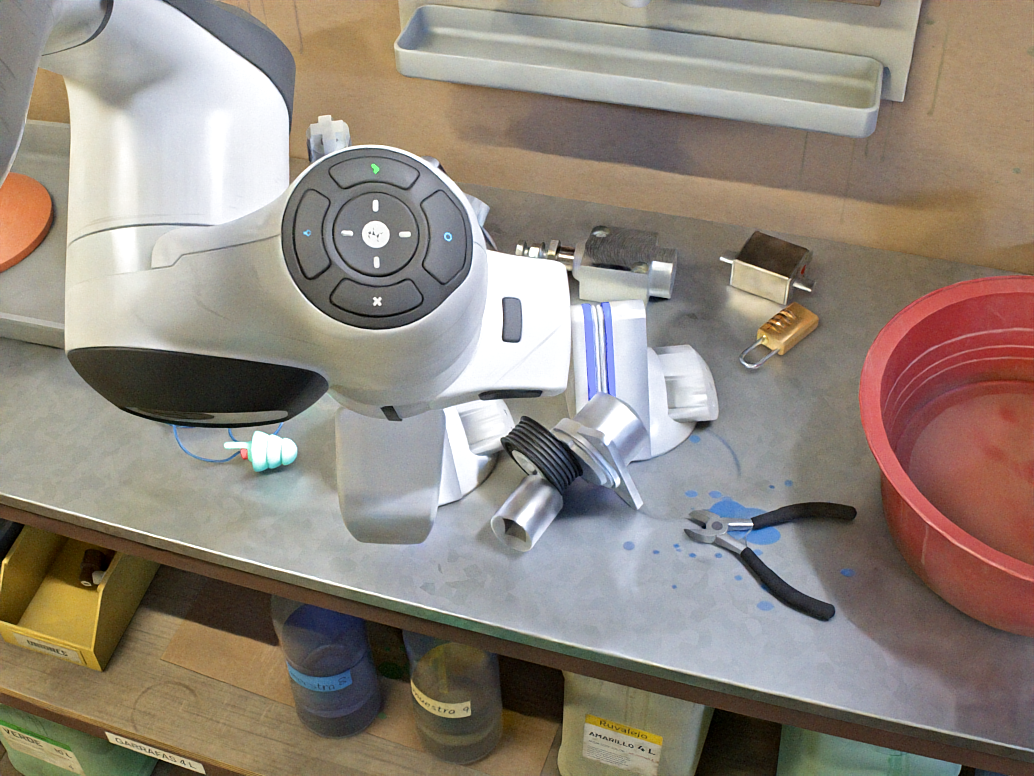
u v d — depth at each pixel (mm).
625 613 854
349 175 477
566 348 615
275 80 548
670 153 1107
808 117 927
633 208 1163
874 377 842
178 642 1320
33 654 1331
